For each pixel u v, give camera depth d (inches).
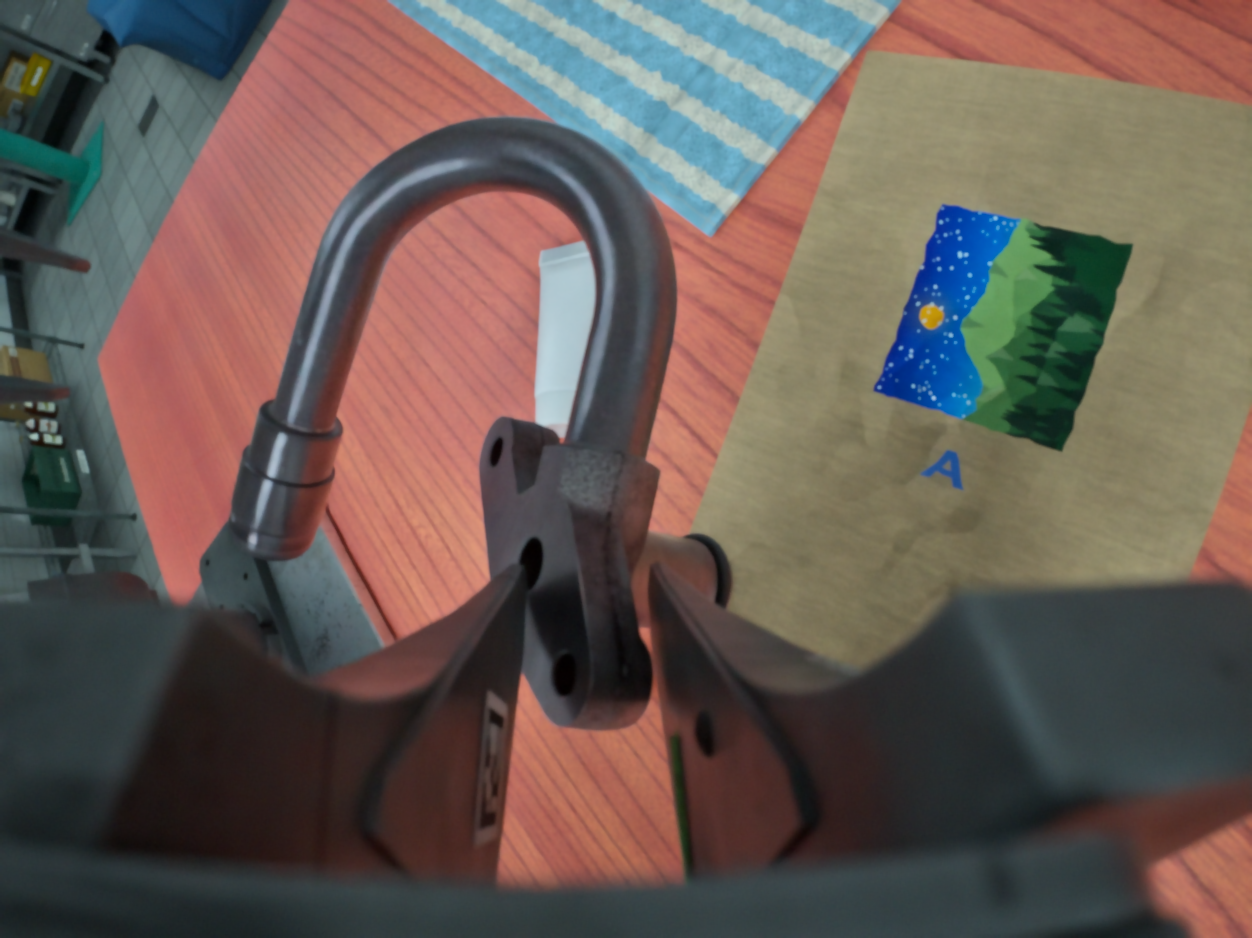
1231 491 8.10
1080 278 9.31
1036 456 9.45
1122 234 9.03
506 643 4.47
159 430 23.49
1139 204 8.92
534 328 14.60
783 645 3.31
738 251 12.31
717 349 12.34
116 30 84.59
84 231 127.88
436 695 2.74
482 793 3.63
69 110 148.25
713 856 3.32
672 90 13.21
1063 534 9.16
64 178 129.24
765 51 12.21
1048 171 9.63
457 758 3.05
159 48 94.56
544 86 15.04
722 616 3.86
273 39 22.73
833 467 11.00
